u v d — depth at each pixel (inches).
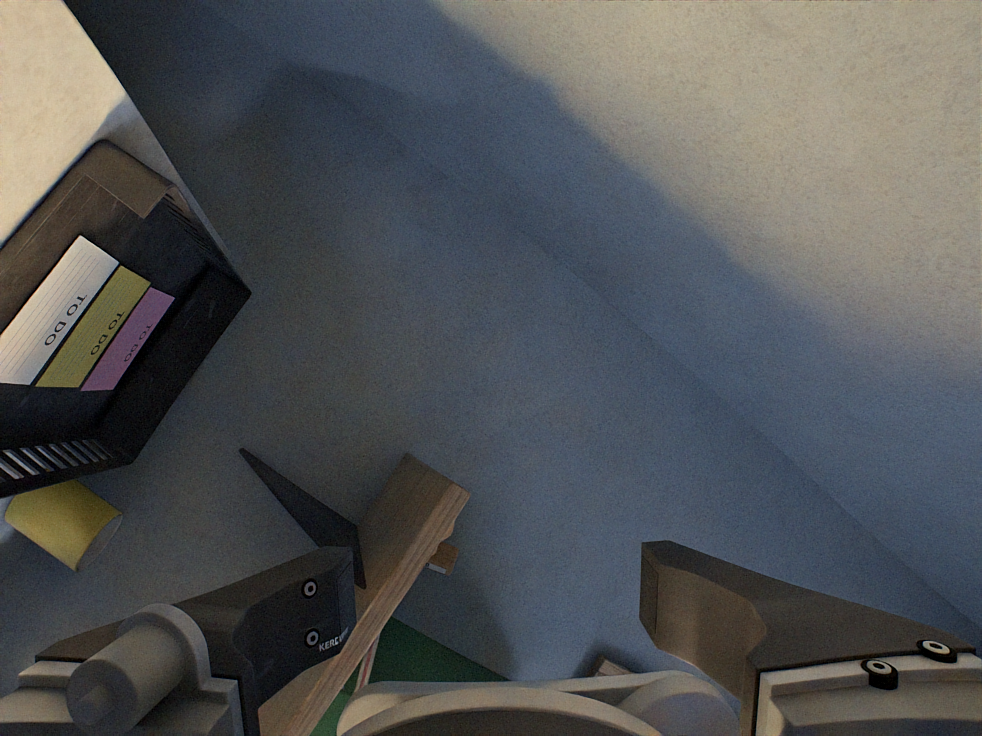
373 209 28.75
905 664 2.96
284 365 26.86
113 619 23.30
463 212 30.06
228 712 2.95
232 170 26.90
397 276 28.78
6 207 10.29
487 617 28.38
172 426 25.09
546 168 23.99
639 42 15.03
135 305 19.13
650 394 32.15
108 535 21.52
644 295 28.68
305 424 26.88
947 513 26.91
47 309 13.56
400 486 23.52
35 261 12.02
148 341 22.47
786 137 14.69
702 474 32.70
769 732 2.86
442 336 29.14
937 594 38.47
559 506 30.02
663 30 14.13
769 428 32.88
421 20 19.55
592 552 30.30
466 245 29.94
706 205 19.71
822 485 35.03
